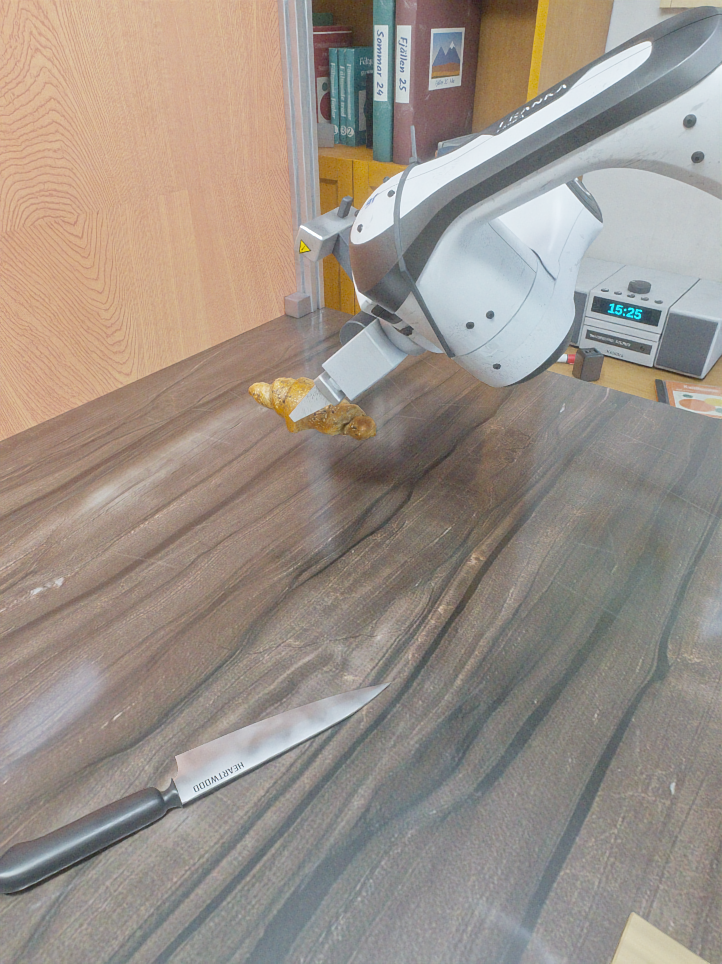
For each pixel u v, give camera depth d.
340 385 0.634
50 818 0.494
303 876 0.460
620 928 0.433
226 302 1.178
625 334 1.282
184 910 0.443
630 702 0.574
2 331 0.879
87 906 0.446
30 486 0.841
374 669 0.604
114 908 0.444
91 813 0.476
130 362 1.060
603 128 0.331
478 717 0.563
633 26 1.239
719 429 0.945
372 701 0.576
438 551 0.735
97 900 0.449
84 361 0.993
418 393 1.039
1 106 0.784
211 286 1.138
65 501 0.815
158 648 0.626
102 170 0.911
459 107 1.430
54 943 0.428
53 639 0.635
